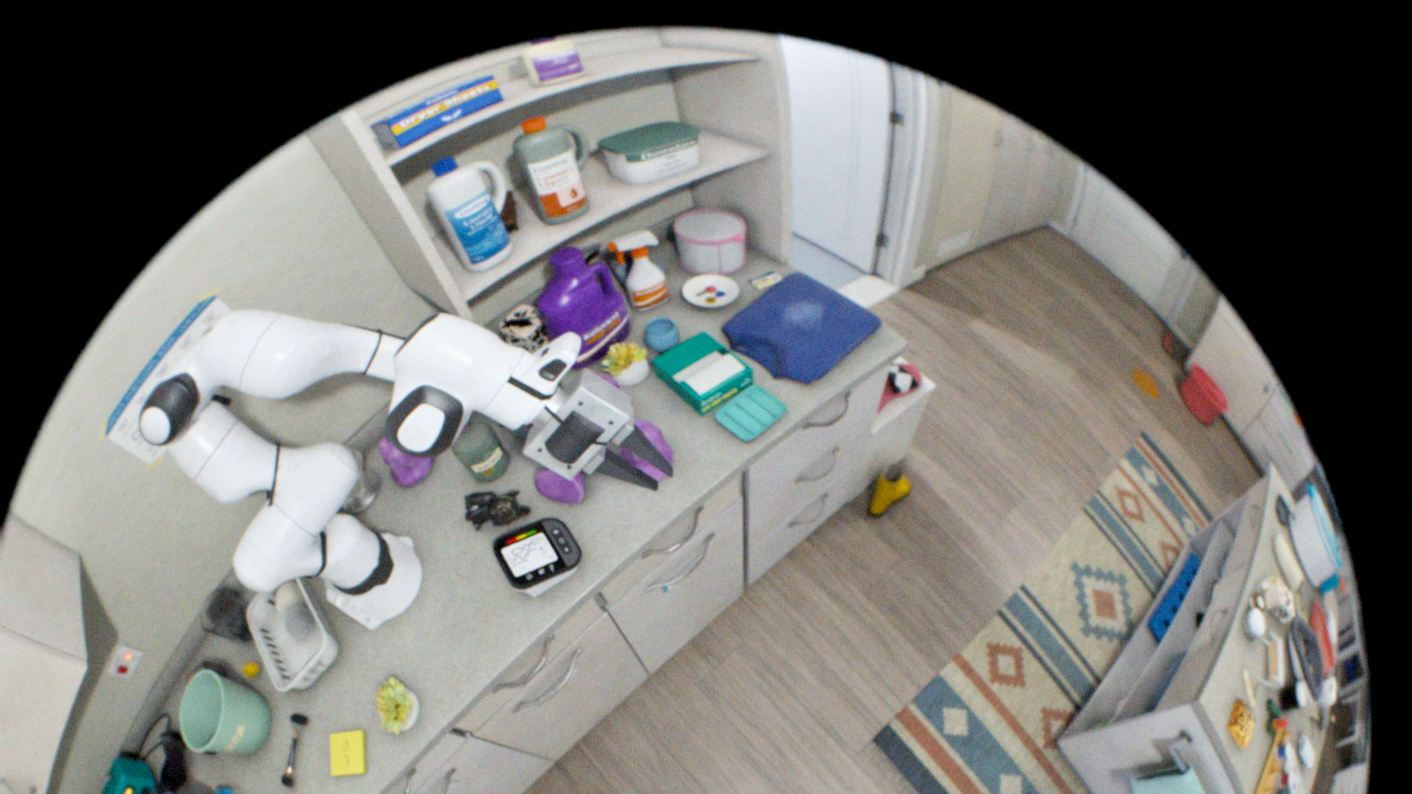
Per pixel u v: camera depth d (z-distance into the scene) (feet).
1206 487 6.108
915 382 4.993
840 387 3.591
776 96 1.895
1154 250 4.517
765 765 6.307
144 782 3.552
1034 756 6.005
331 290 2.516
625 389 3.729
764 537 5.276
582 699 5.278
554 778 6.498
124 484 2.247
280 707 3.690
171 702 3.842
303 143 0.996
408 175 2.038
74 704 2.849
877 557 6.469
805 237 7.175
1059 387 6.537
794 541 6.022
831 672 6.361
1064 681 6.066
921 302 6.897
